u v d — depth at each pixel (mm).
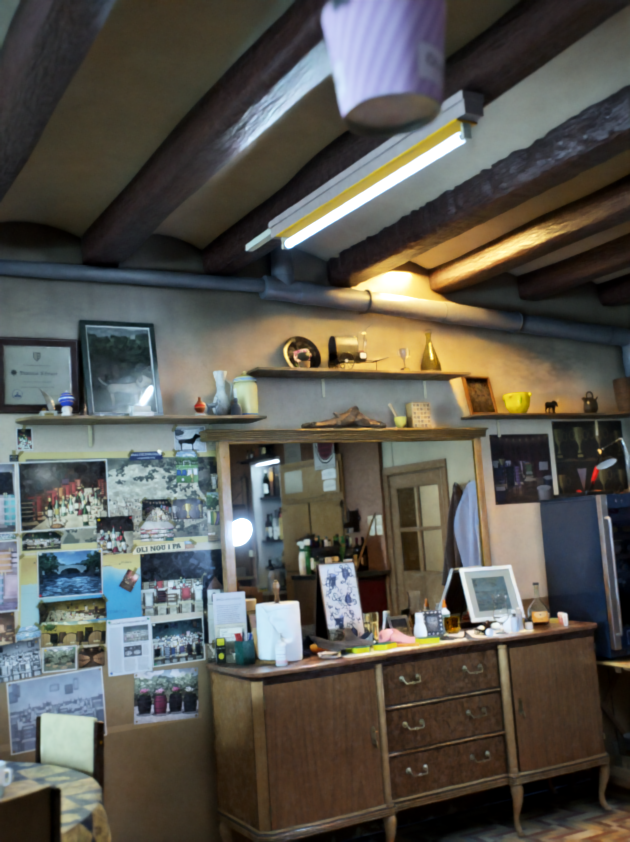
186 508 4478
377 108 1607
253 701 4002
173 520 4441
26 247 4282
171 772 4282
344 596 4712
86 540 4236
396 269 5249
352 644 4415
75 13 2301
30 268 4189
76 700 4125
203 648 4429
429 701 4413
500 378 5501
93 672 4175
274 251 4782
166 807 4251
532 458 5536
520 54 2678
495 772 4543
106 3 2271
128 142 3474
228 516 4488
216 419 4436
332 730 4114
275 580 4321
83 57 2534
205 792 4345
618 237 4979
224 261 4489
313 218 3713
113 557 4283
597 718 4841
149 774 4234
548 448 5604
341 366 4809
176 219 4400
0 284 4205
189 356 4590
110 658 4217
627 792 4947
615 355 5972
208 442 4578
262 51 2715
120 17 2656
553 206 4433
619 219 4215
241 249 4314
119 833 4139
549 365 5696
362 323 5094
